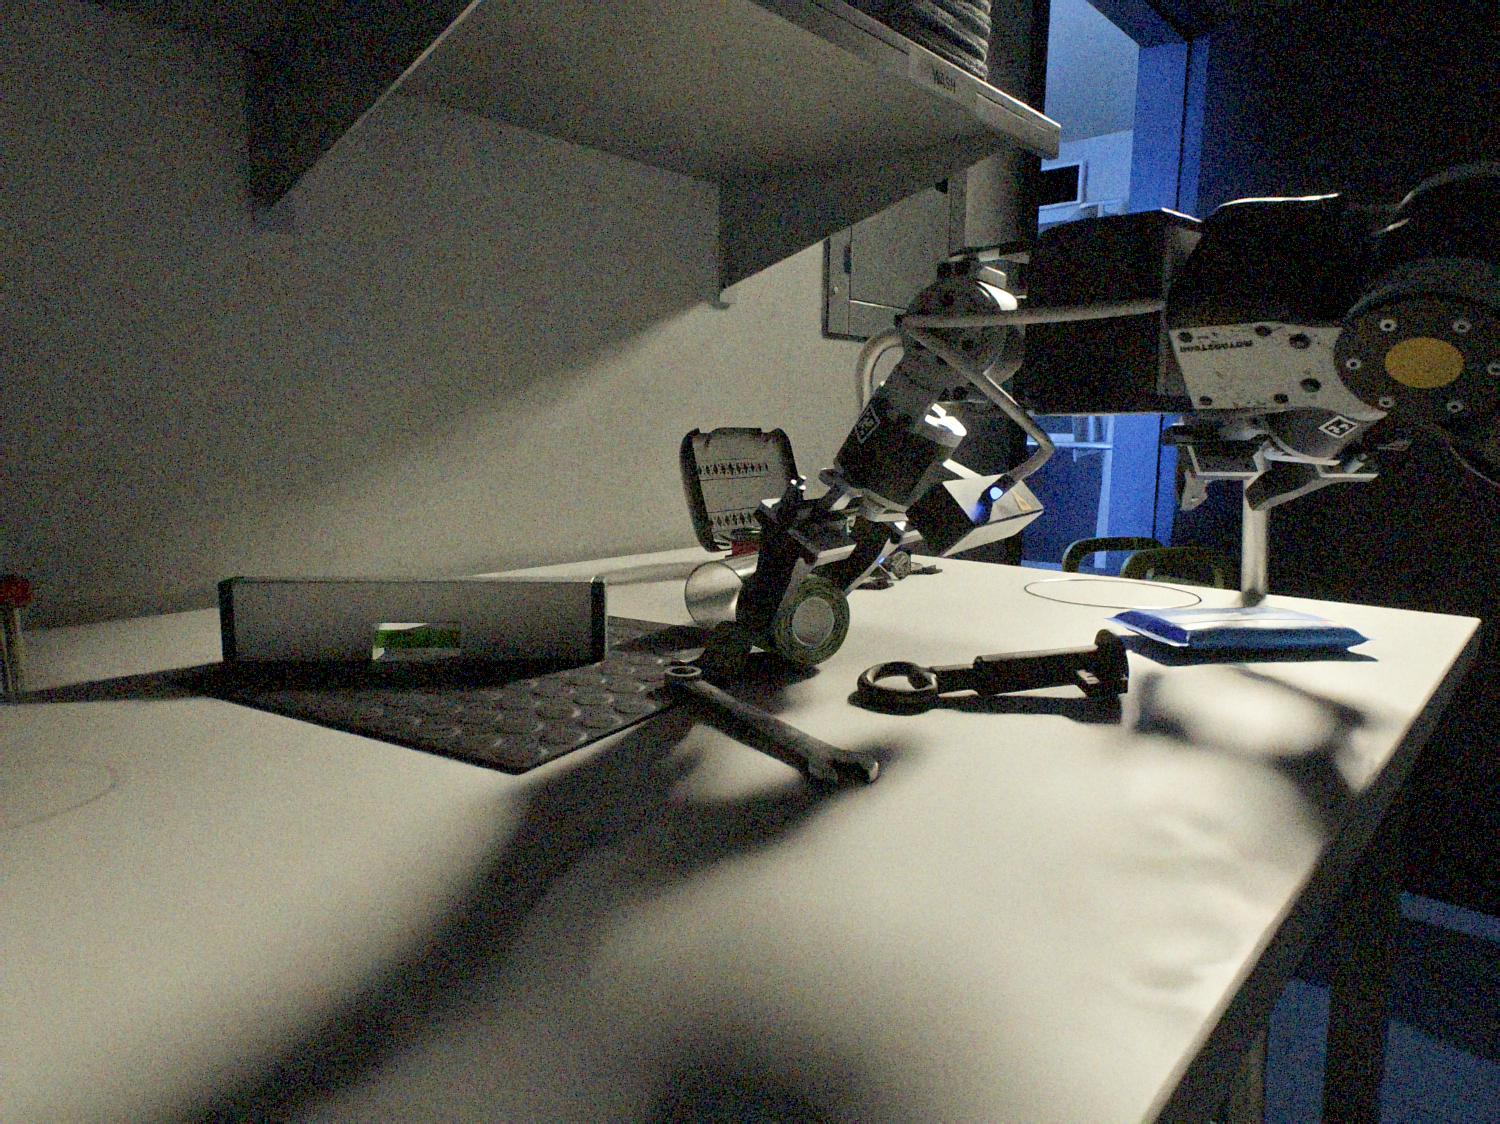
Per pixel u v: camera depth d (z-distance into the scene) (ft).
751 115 2.971
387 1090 0.714
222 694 1.708
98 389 2.335
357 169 2.754
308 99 2.386
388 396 2.886
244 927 0.939
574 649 1.952
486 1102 0.702
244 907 0.977
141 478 2.420
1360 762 1.441
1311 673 1.961
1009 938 0.932
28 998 0.826
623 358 3.561
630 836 1.149
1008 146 3.274
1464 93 6.705
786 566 1.782
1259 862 1.104
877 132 3.129
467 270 3.045
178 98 2.406
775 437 3.640
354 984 0.846
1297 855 1.124
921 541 5.296
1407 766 1.638
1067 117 14.313
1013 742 1.507
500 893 1.008
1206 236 1.353
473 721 1.559
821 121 3.022
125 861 1.077
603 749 1.453
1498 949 6.575
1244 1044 0.894
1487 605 6.868
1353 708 1.719
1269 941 0.944
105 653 2.016
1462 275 1.088
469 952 0.897
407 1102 0.701
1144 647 2.172
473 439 3.118
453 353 3.035
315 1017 0.799
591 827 1.174
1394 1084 5.206
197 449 2.509
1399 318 1.122
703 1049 0.762
